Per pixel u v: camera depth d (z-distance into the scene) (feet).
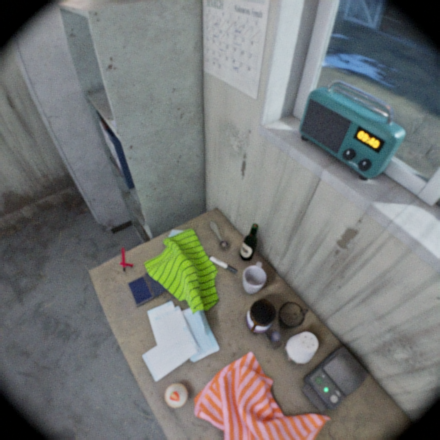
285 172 2.299
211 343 2.694
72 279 5.685
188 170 3.536
